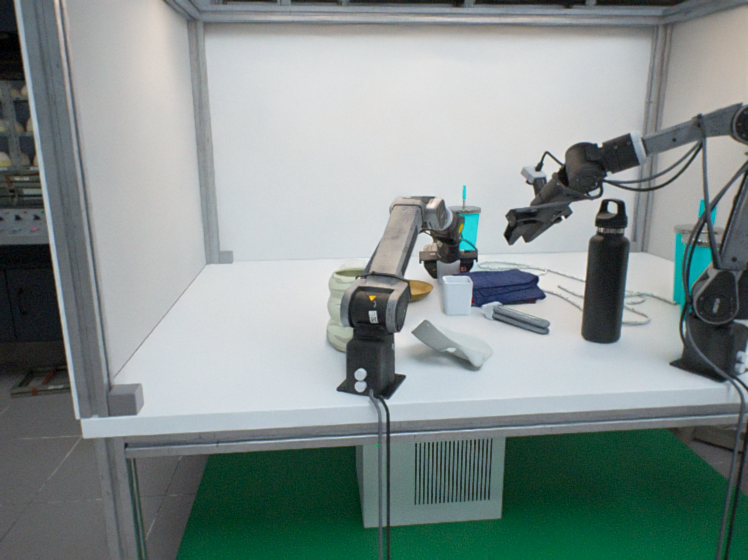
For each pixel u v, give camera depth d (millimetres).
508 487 1514
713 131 880
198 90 1658
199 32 1612
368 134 1764
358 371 868
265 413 844
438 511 1371
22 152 4843
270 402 866
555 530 1350
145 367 999
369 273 930
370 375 872
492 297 1334
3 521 1749
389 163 1792
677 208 1738
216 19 1609
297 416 851
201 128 1684
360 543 1313
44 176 735
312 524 1377
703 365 954
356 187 1800
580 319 1235
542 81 1775
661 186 893
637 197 1882
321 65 1702
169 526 1722
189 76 1617
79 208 749
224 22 1649
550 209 1052
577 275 1609
